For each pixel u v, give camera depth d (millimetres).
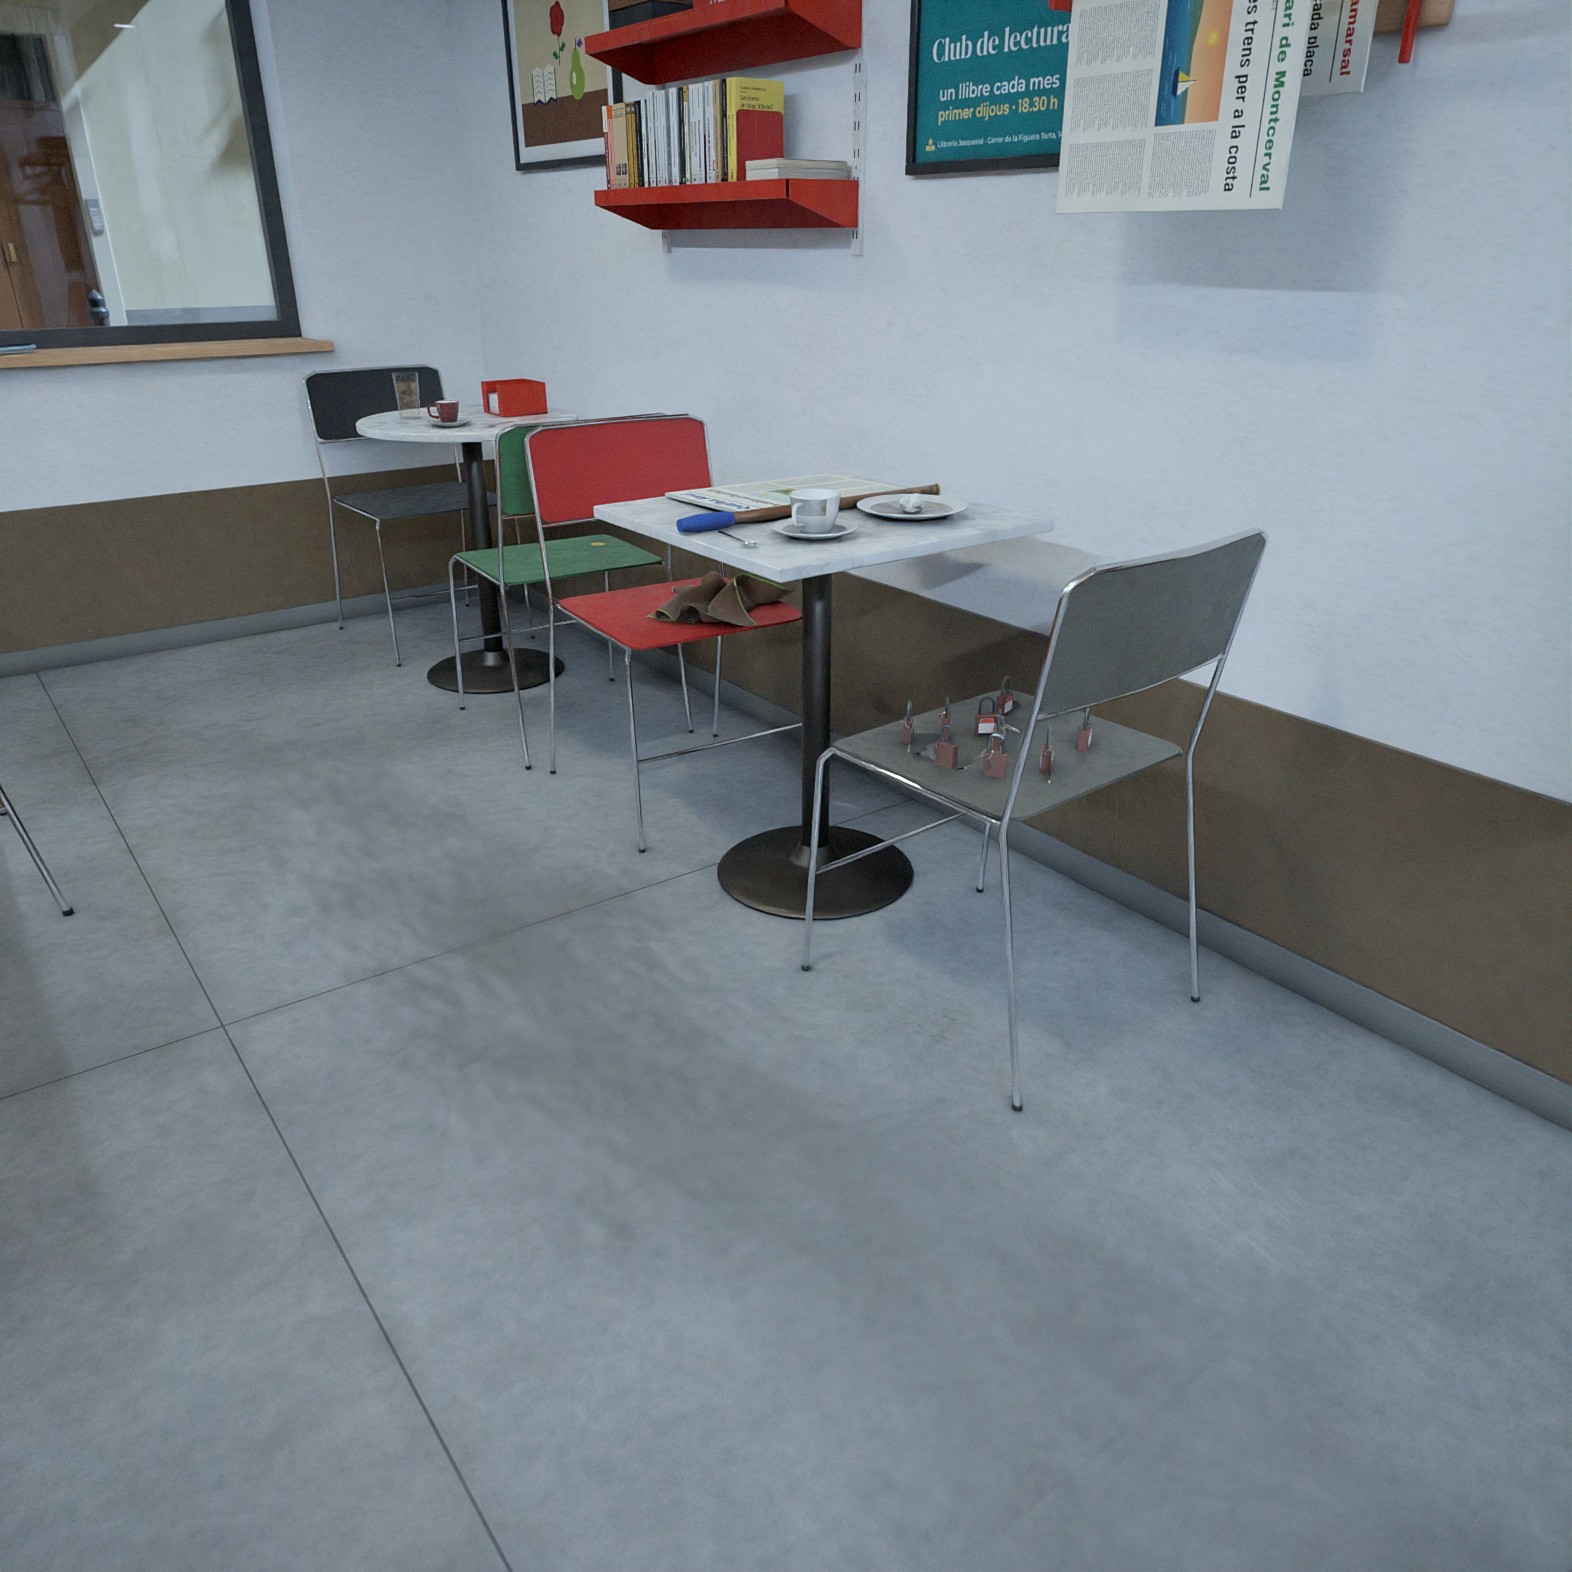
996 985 2154
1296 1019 2057
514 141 3621
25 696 3534
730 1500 1278
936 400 2503
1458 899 1853
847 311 2655
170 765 3067
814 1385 1406
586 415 3728
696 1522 1257
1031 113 2124
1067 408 2237
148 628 3879
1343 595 1894
